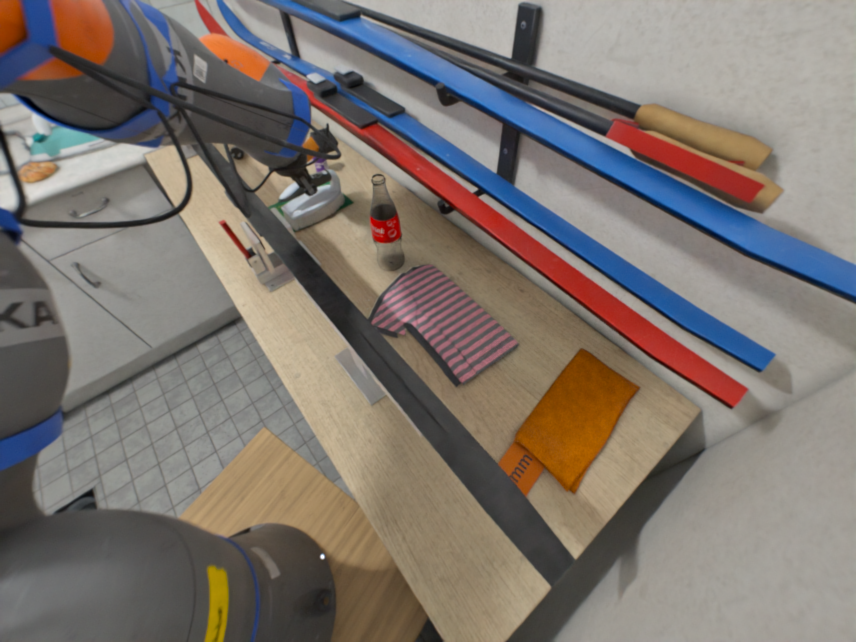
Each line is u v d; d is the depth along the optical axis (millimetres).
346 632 516
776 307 417
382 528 493
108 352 1465
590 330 669
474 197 587
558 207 594
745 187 298
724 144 352
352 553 573
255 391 1611
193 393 1617
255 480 644
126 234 1247
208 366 1697
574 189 551
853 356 383
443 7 564
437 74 460
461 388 611
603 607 431
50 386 234
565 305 706
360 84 798
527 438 538
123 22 301
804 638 188
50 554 219
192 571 257
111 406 1595
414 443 560
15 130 1229
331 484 635
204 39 475
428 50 524
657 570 393
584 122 389
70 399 1558
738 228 298
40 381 225
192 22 1441
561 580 689
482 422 575
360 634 514
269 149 517
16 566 210
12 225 244
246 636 322
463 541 481
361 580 552
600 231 554
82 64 234
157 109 340
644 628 322
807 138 325
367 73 821
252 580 364
